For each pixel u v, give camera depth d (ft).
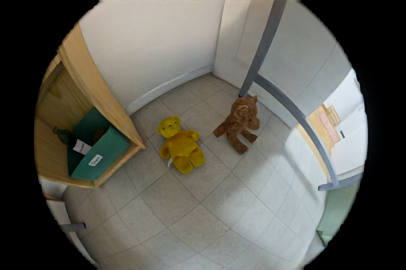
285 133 1.800
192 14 0.838
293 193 1.194
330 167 0.744
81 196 0.788
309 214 0.866
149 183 1.233
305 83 0.963
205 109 1.872
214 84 2.266
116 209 0.938
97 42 0.365
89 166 0.695
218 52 1.791
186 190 1.245
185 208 1.128
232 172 1.393
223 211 1.129
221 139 1.619
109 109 0.654
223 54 1.766
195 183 1.298
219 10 0.900
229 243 0.867
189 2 0.576
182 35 1.170
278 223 0.951
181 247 0.815
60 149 0.402
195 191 1.247
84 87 0.298
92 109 0.880
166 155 1.333
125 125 0.974
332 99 2.313
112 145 0.907
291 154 1.573
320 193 1.058
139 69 1.217
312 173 1.358
